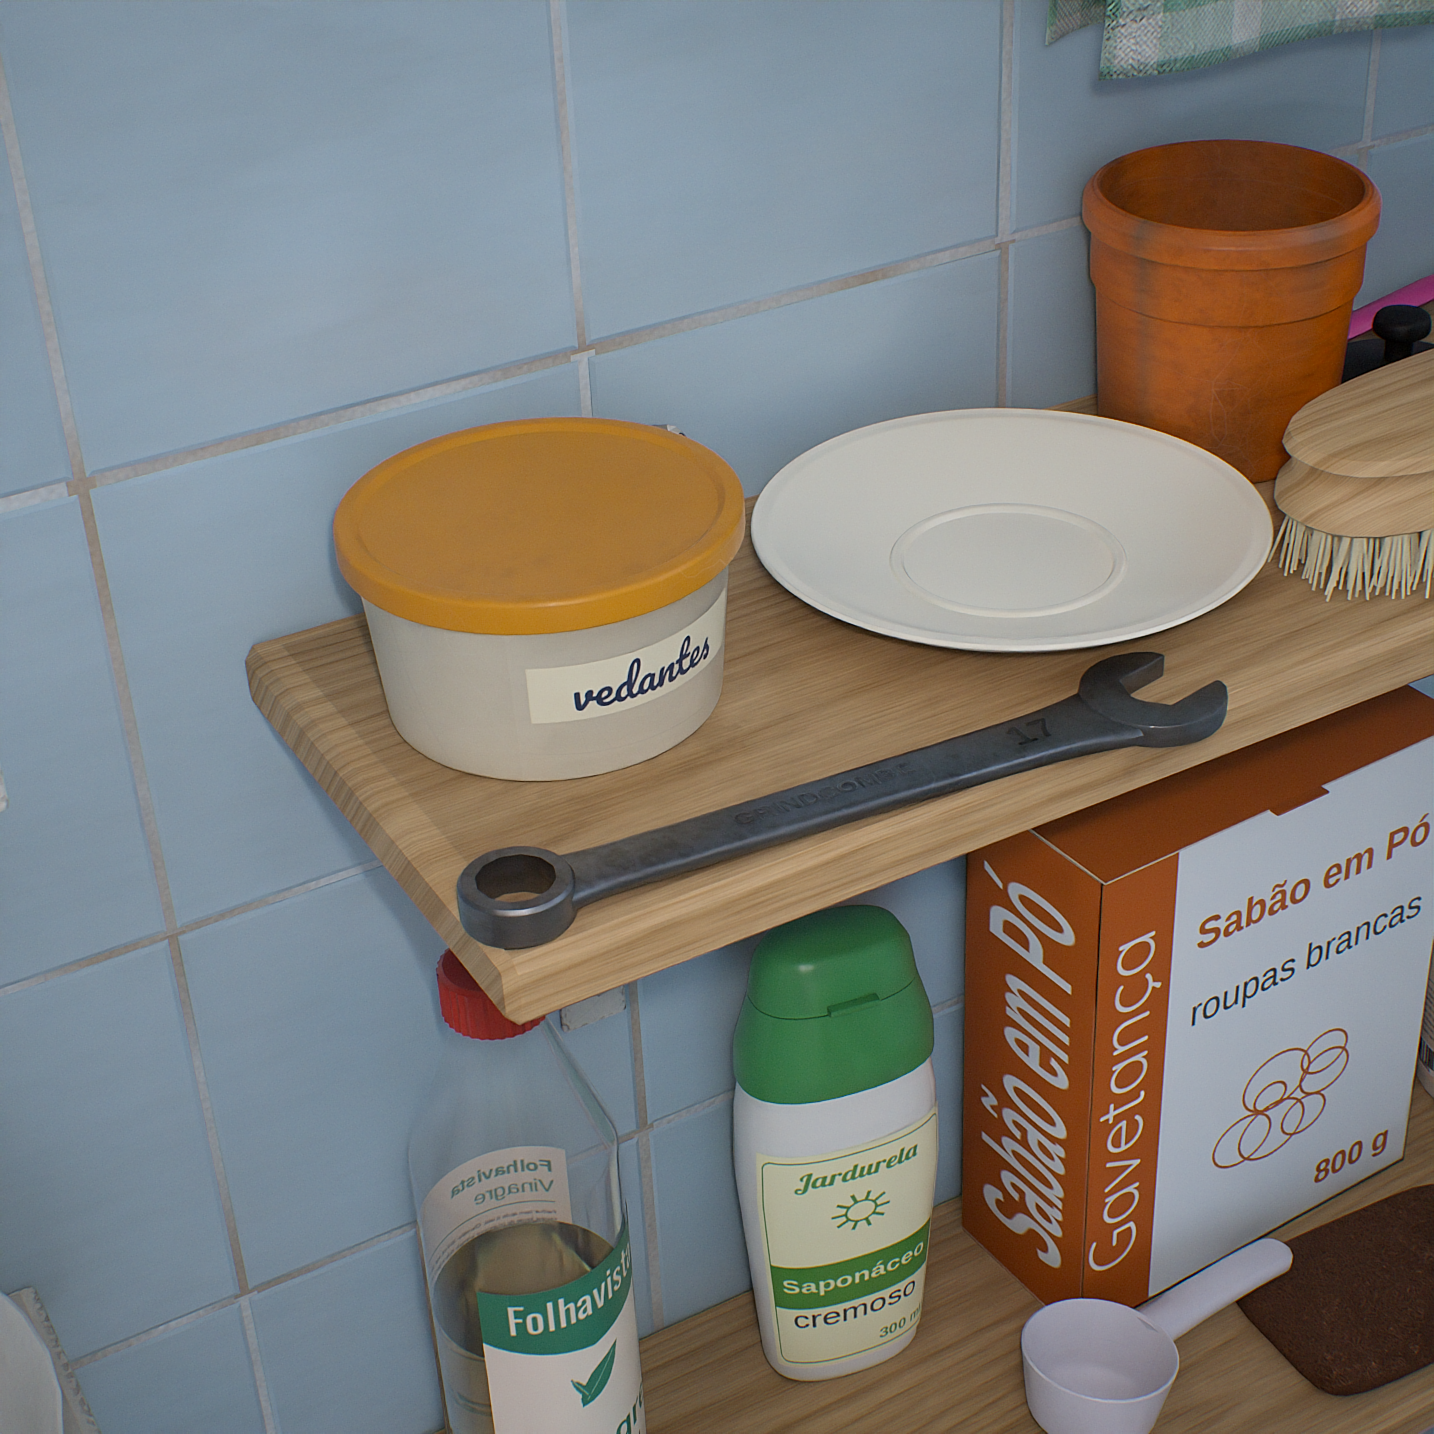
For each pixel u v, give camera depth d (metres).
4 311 0.620
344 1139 0.802
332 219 0.654
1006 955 0.863
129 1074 0.747
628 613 0.599
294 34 0.626
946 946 0.910
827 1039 0.806
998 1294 0.929
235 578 0.688
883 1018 0.811
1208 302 0.717
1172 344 0.732
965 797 0.617
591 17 0.666
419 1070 0.805
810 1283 0.861
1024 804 0.627
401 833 0.614
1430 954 0.926
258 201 0.641
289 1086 0.780
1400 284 0.873
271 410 0.670
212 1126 0.773
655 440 0.668
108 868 0.710
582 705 0.614
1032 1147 0.891
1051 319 0.798
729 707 0.657
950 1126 0.959
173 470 0.664
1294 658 0.666
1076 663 0.668
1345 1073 0.930
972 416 0.760
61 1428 0.630
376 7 0.633
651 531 0.624
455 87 0.655
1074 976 0.829
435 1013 0.798
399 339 0.680
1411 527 0.675
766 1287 0.869
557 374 0.711
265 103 0.630
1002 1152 0.912
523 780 0.628
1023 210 0.771
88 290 0.628
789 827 0.595
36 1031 0.722
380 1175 0.818
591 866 0.582
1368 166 0.839
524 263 0.689
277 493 0.682
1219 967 0.854
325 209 0.651
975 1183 0.938
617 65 0.676
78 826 0.699
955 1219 0.965
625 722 0.623
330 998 0.773
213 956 0.742
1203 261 0.708
